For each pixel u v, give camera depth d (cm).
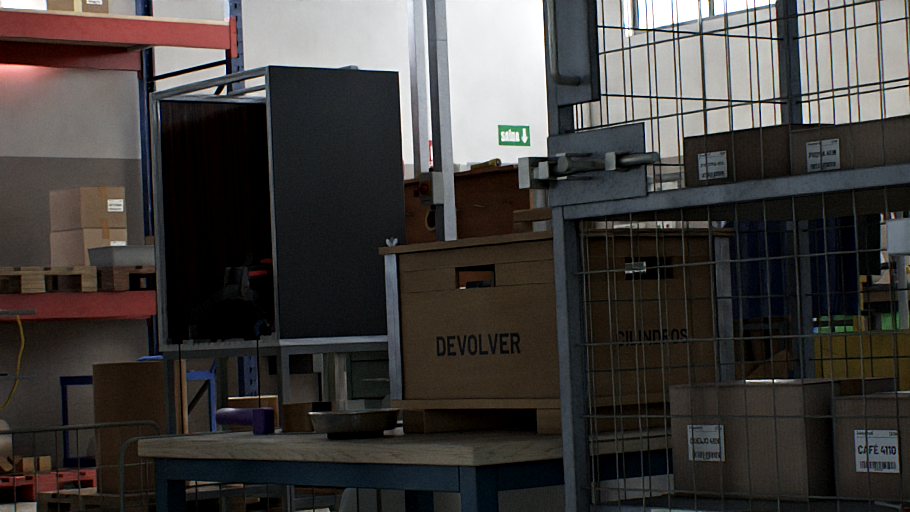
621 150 297.9
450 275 349.9
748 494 281.9
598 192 301.7
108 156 1388.5
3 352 1336.1
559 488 488.7
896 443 288.0
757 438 303.6
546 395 331.8
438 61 887.0
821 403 299.2
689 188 288.2
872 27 1427.2
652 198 293.7
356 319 843.5
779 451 300.4
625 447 327.8
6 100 1346.9
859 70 1436.3
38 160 1358.0
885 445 289.6
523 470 317.9
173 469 377.8
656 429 333.6
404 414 359.0
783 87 343.2
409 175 1535.4
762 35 1504.1
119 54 1383.9
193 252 906.8
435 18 887.4
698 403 312.6
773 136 307.2
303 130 833.6
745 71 1517.0
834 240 515.6
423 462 318.8
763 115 1504.1
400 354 359.9
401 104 1534.5
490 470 314.1
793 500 298.5
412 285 357.8
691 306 327.6
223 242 915.8
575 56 305.1
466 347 346.9
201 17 1437.1
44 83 1363.6
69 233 1311.6
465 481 314.4
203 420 1420.6
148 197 1389.3
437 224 887.7
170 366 892.2
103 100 1388.6
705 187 285.8
